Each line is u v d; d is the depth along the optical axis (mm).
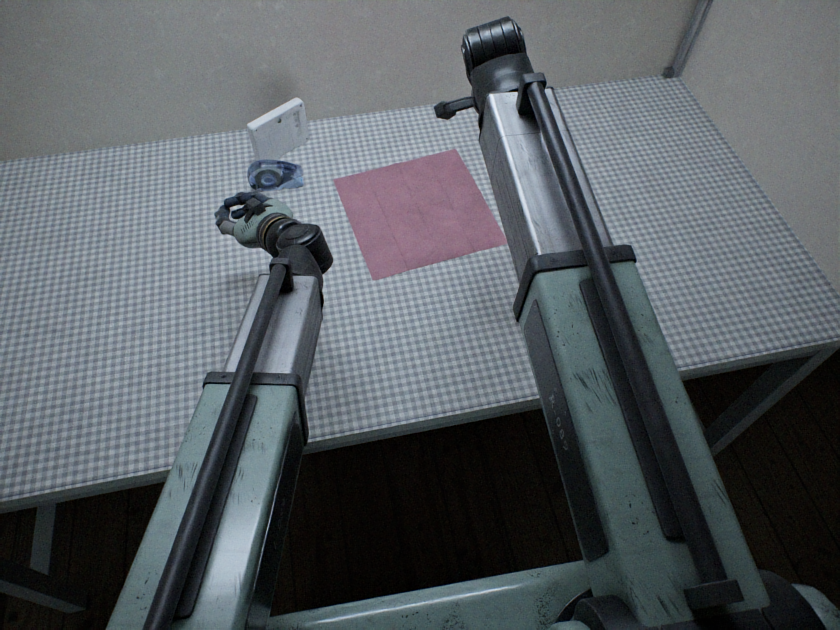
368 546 1607
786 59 1113
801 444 1768
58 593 1389
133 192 1217
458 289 1086
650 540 387
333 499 1675
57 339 1026
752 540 1618
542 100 544
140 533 1624
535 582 539
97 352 1013
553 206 531
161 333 1034
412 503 1670
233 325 1043
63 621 1507
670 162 1269
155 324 1044
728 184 1234
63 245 1140
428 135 1313
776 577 392
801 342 1027
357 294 1080
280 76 1238
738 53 1231
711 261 1123
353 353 1013
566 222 522
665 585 374
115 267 1112
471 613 524
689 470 410
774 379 1210
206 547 425
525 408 1021
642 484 405
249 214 878
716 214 1188
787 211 1172
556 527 1635
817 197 1096
